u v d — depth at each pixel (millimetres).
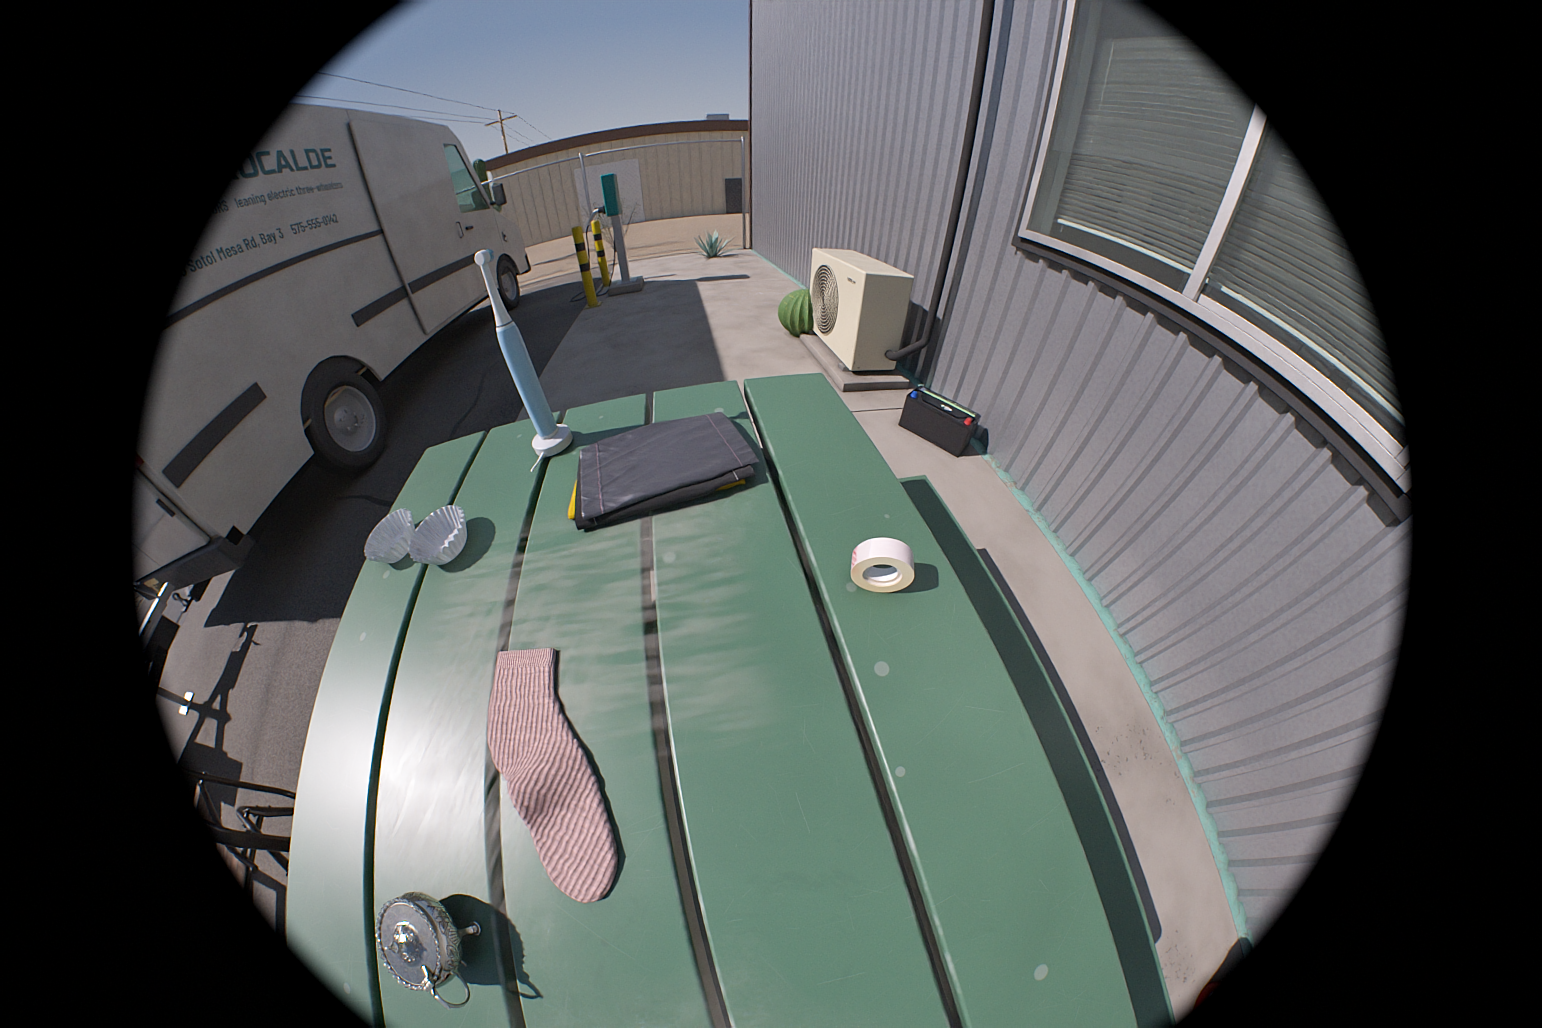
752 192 4647
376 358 1509
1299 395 297
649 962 123
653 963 123
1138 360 764
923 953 126
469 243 2430
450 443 458
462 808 168
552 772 188
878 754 223
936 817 187
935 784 203
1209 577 634
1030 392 1278
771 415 478
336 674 208
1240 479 506
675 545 336
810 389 528
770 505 371
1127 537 925
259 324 595
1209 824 458
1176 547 740
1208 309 477
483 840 157
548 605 289
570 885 147
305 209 624
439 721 207
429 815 157
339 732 174
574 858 159
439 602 280
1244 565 518
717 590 306
